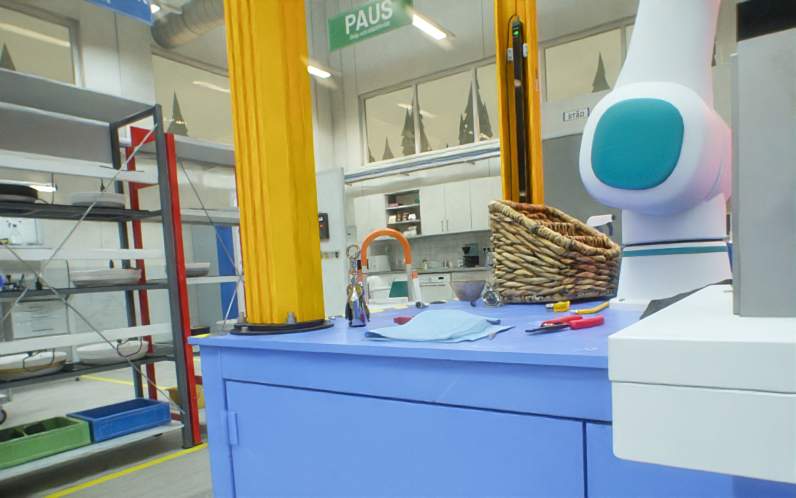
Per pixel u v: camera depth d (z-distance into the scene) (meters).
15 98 2.527
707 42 0.815
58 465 2.727
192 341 0.917
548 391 0.581
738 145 0.289
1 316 3.591
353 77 8.869
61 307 5.106
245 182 0.928
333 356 0.753
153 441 3.070
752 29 0.280
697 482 0.507
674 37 0.813
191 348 2.927
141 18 4.257
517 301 1.264
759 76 0.281
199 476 2.482
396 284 5.991
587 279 1.225
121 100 2.639
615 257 1.314
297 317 0.924
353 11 4.887
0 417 3.607
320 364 0.768
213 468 0.942
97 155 2.965
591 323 0.770
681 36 0.809
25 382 2.361
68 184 5.765
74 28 5.887
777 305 0.286
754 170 0.286
